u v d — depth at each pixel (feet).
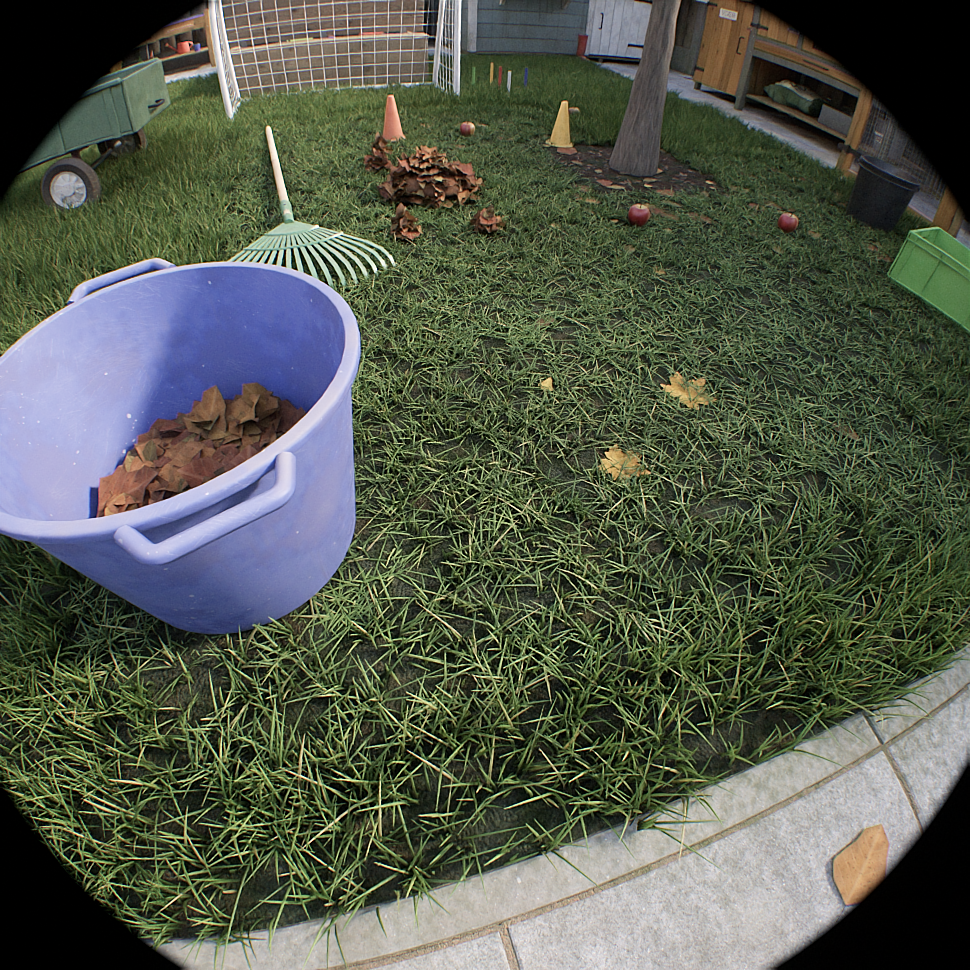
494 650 1.942
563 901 1.416
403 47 8.746
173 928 1.237
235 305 2.014
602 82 9.497
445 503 2.404
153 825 1.427
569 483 2.514
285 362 2.167
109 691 1.607
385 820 1.547
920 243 3.952
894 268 4.289
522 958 1.305
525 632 1.925
